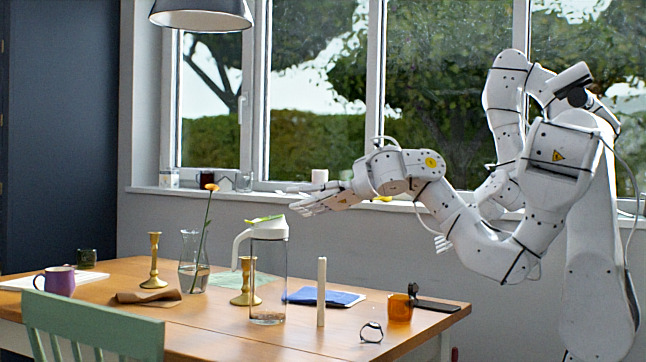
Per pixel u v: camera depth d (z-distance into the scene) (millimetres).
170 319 1594
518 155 1692
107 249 3190
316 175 2669
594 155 1258
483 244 1366
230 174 3049
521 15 2333
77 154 3019
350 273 2517
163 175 3096
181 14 1952
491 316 2218
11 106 2725
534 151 1314
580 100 1464
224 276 2173
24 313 1290
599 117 1548
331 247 2562
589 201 1455
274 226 1561
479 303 2240
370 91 2669
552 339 2109
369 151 2674
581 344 1418
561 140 1284
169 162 3265
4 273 2744
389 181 1411
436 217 1451
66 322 1181
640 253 1966
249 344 1400
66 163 2969
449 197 1433
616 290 1380
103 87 3134
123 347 1105
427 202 1454
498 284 2204
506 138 1724
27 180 2802
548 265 2114
